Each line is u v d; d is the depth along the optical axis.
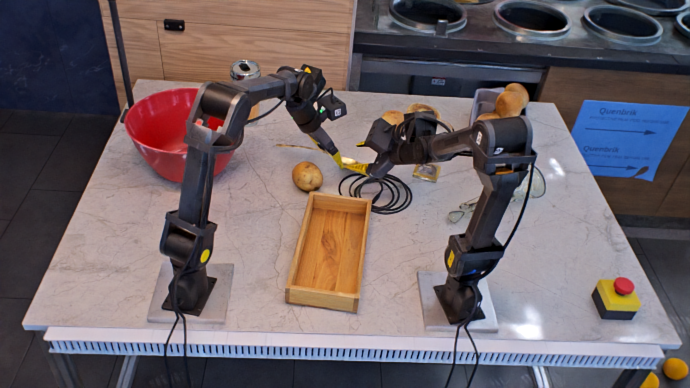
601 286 1.267
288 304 1.227
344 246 1.350
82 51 2.872
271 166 1.564
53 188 2.657
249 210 1.431
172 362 2.046
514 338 1.208
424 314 1.217
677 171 2.503
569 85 2.224
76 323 1.151
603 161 2.464
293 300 1.216
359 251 1.342
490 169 0.985
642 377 1.331
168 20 1.808
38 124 3.004
